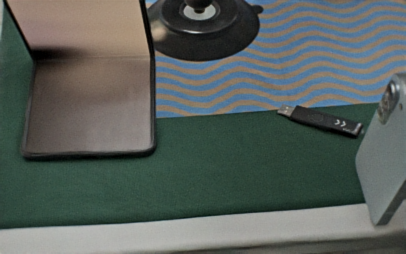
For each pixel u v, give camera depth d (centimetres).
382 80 60.7
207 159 56.3
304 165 55.8
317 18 65.2
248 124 58.3
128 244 52.2
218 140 57.4
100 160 56.4
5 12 66.4
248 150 56.7
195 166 55.9
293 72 61.5
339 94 59.9
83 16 55.9
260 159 56.2
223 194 54.3
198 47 62.0
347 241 53.5
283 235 52.4
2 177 55.6
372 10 65.7
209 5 61.2
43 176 55.6
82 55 61.1
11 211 53.8
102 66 61.2
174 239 52.3
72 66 61.3
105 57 61.5
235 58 62.5
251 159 56.2
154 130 57.0
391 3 66.1
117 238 52.5
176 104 59.6
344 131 56.7
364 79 60.8
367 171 52.0
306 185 54.7
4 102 60.1
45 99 59.2
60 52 60.6
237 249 53.3
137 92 59.3
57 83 60.2
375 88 60.2
